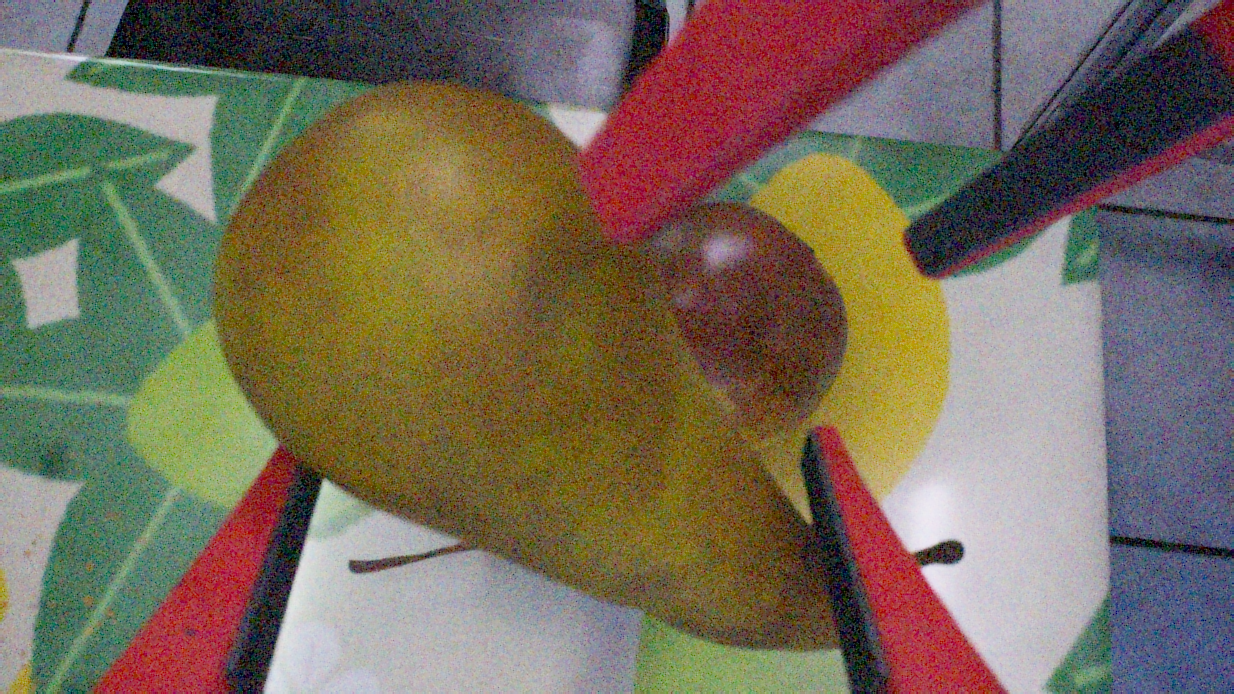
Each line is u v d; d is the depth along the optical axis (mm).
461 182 109
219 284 118
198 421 278
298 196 110
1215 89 123
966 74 1176
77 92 314
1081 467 272
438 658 257
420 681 256
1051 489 270
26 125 310
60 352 285
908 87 1171
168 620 119
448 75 652
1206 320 1073
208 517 270
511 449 114
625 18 668
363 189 107
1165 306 1079
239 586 124
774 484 152
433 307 105
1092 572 263
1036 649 257
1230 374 1053
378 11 670
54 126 310
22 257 295
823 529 146
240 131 309
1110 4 1207
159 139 308
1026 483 271
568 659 257
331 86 314
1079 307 287
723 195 300
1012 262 292
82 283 292
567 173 118
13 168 305
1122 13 887
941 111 1160
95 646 259
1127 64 915
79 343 286
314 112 311
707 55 74
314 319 107
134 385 282
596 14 669
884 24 64
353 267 105
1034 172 138
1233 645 964
